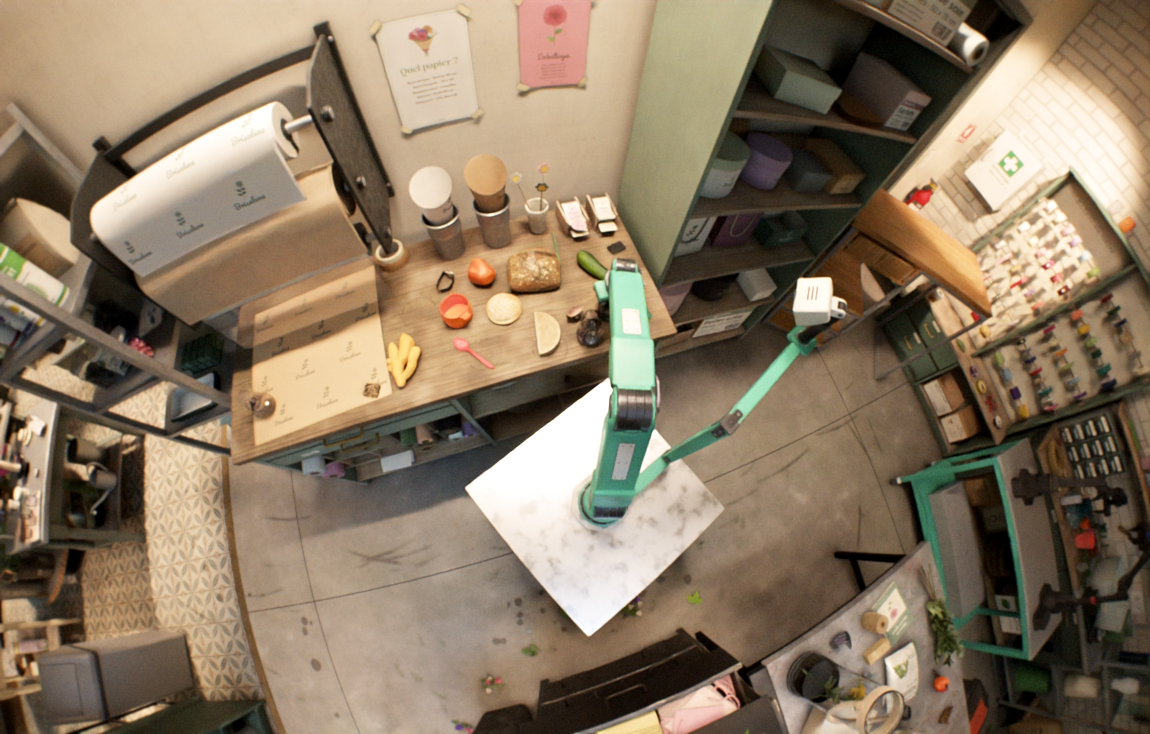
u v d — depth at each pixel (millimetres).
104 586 984
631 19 663
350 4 418
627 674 1208
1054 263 1164
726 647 1519
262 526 1432
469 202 1084
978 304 1292
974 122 1202
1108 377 925
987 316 1309
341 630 1327
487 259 1102
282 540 1431
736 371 2082
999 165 1230
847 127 688
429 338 983
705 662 909
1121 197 674
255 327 921
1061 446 1202
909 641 1010
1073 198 928
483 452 1754
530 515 1000
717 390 2023
